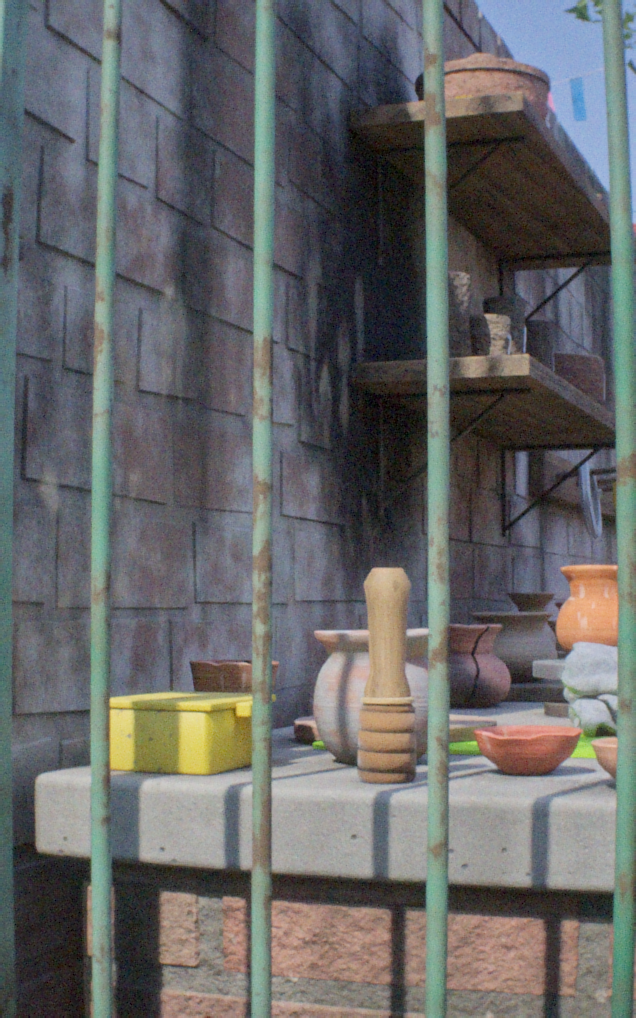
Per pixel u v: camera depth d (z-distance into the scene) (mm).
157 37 1288
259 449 850
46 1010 1086
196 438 1357
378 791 959
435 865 800
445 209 823
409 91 2003
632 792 766
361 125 1753
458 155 1865
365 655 1104
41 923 1085
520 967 933
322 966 981
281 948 992
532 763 1021
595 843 899
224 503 1412
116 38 903
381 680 1003
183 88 1332
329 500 1664
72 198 1150
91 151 1179
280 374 1544
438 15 827
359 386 1760
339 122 1736
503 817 921
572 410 1965
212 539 1383
